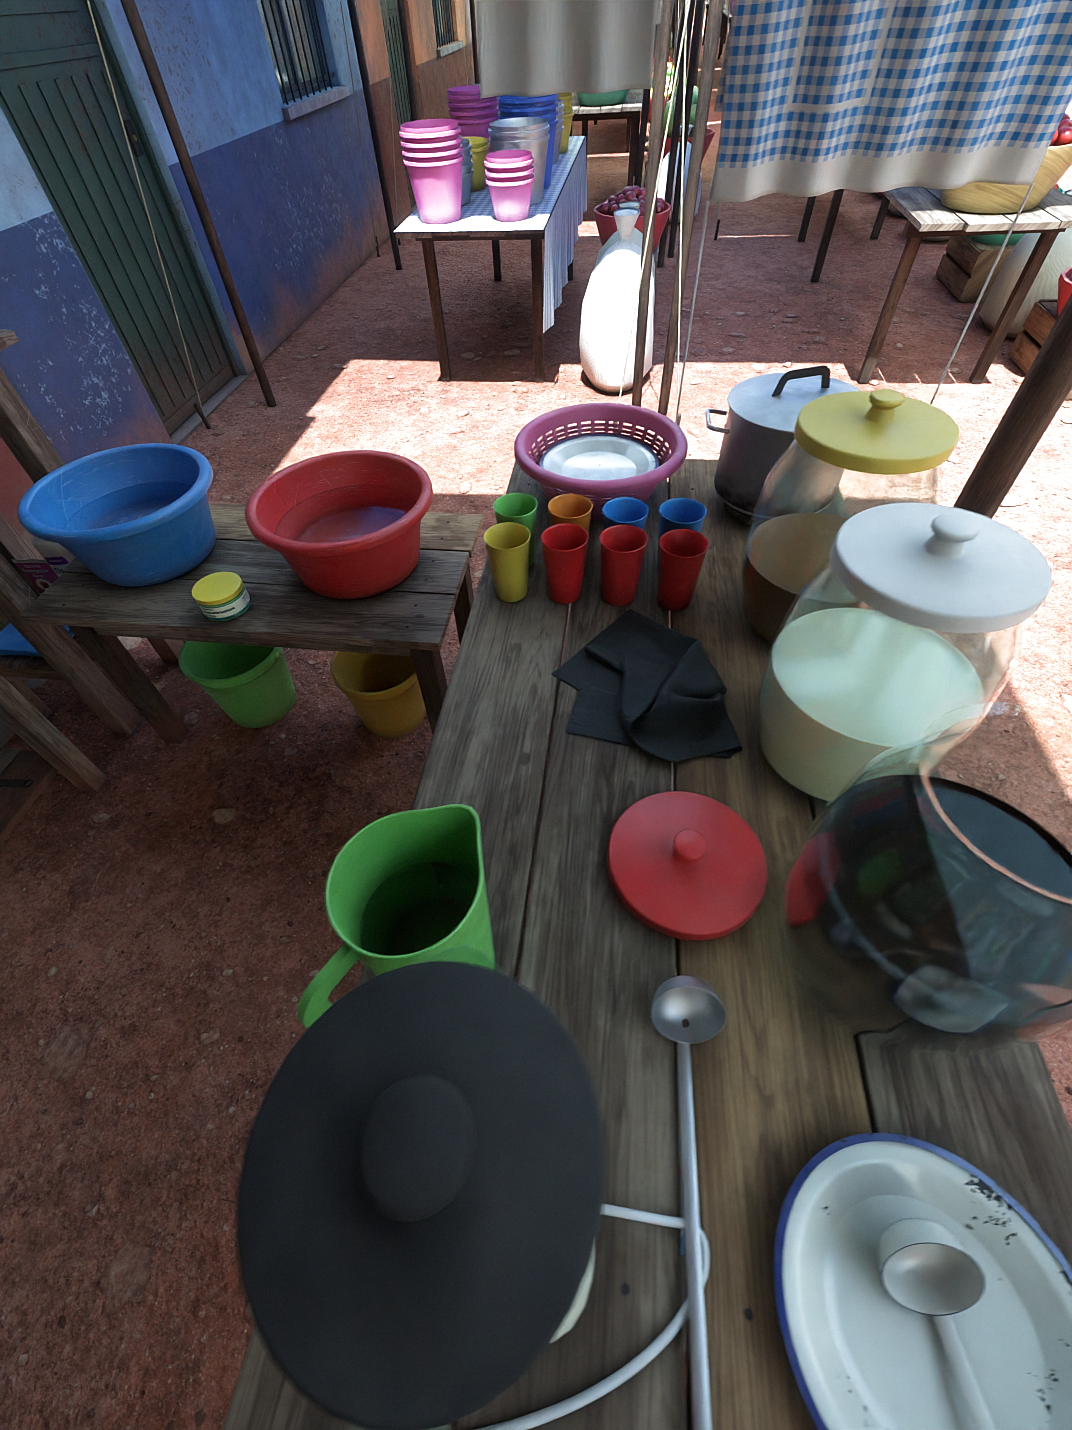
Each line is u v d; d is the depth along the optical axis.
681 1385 0.461
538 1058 0.271
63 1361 1.059
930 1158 0.523
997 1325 0.472
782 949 0.656
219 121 3.394
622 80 1.005
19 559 1.872
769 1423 0.448
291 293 4.195
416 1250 0.231
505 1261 0.229
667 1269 0.500
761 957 0.652
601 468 1.214
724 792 0.785
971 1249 0.499
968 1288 0.470
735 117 1.017
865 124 1.012
